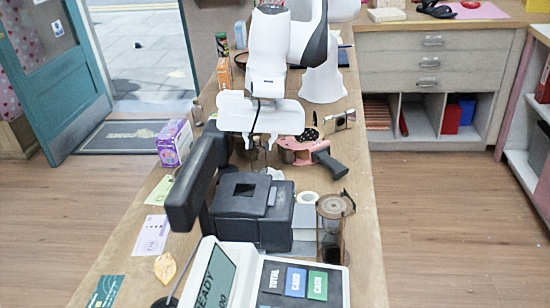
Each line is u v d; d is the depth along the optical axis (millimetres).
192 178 578
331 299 709
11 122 2836
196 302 558
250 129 892
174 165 1152
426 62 2319
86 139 3133
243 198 832
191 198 563
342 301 707
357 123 1312
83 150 2996
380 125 2757
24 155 2917
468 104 2673
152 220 974
